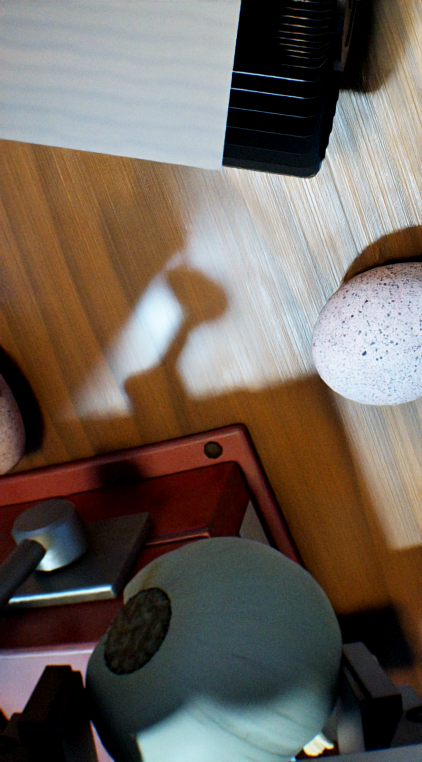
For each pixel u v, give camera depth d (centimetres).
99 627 32.1
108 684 15.6
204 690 14.5
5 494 46.3
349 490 44.9
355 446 44.3
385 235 41.6
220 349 43.7
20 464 46.6
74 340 44.4
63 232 43.1
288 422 44.3
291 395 43.9
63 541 35.7
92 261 43.3
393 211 41.3
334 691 15.7
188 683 14.7
